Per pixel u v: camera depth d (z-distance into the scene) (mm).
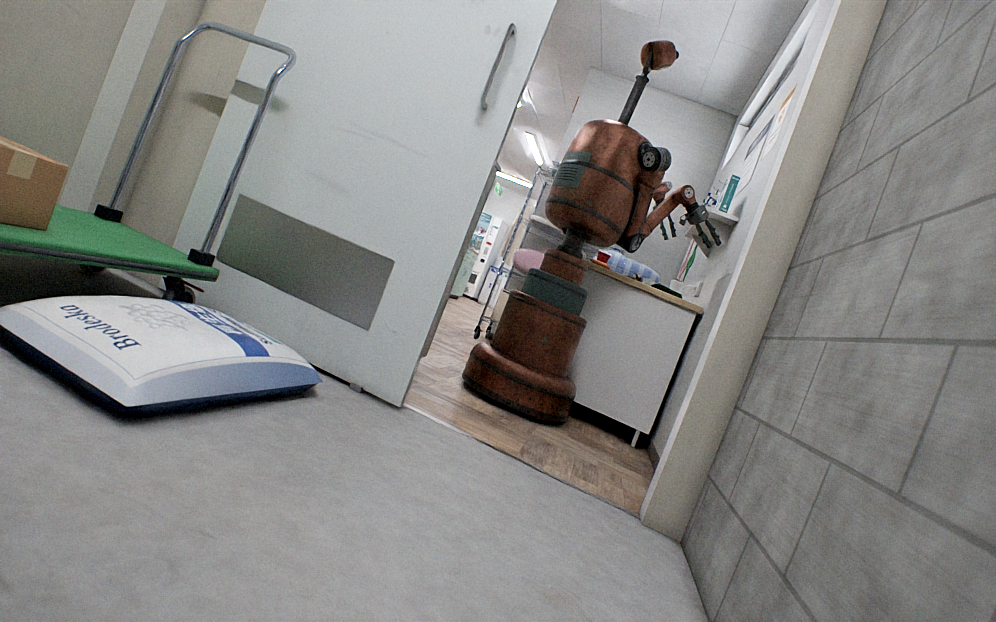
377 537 880
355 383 1638
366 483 1057
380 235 1654
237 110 1768
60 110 1546
